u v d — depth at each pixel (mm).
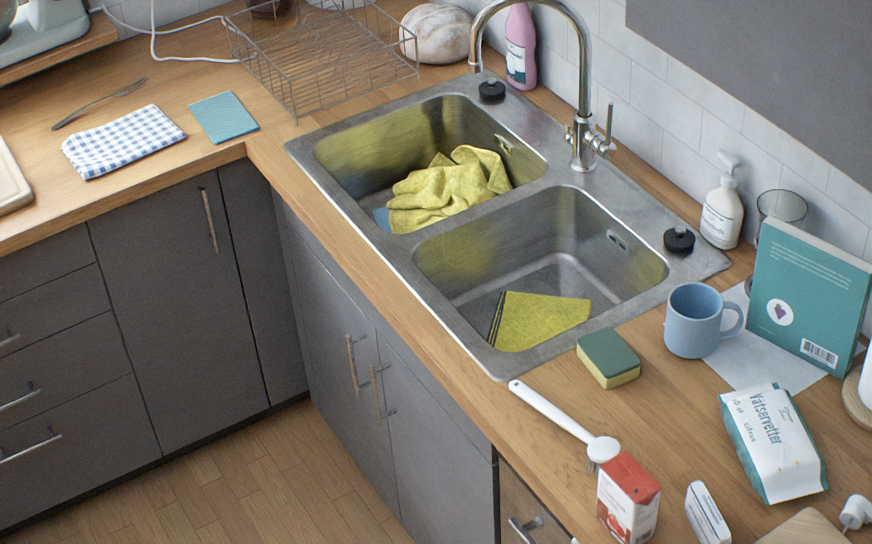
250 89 2439
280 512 2693
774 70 1231
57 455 2516
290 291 2579
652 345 1790
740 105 1839
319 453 2829
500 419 1692
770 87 1250
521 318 2070
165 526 2670
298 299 2542
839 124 1171
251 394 2755
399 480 2393
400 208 2302
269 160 2229
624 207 2053
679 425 1661
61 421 2469
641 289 2031
